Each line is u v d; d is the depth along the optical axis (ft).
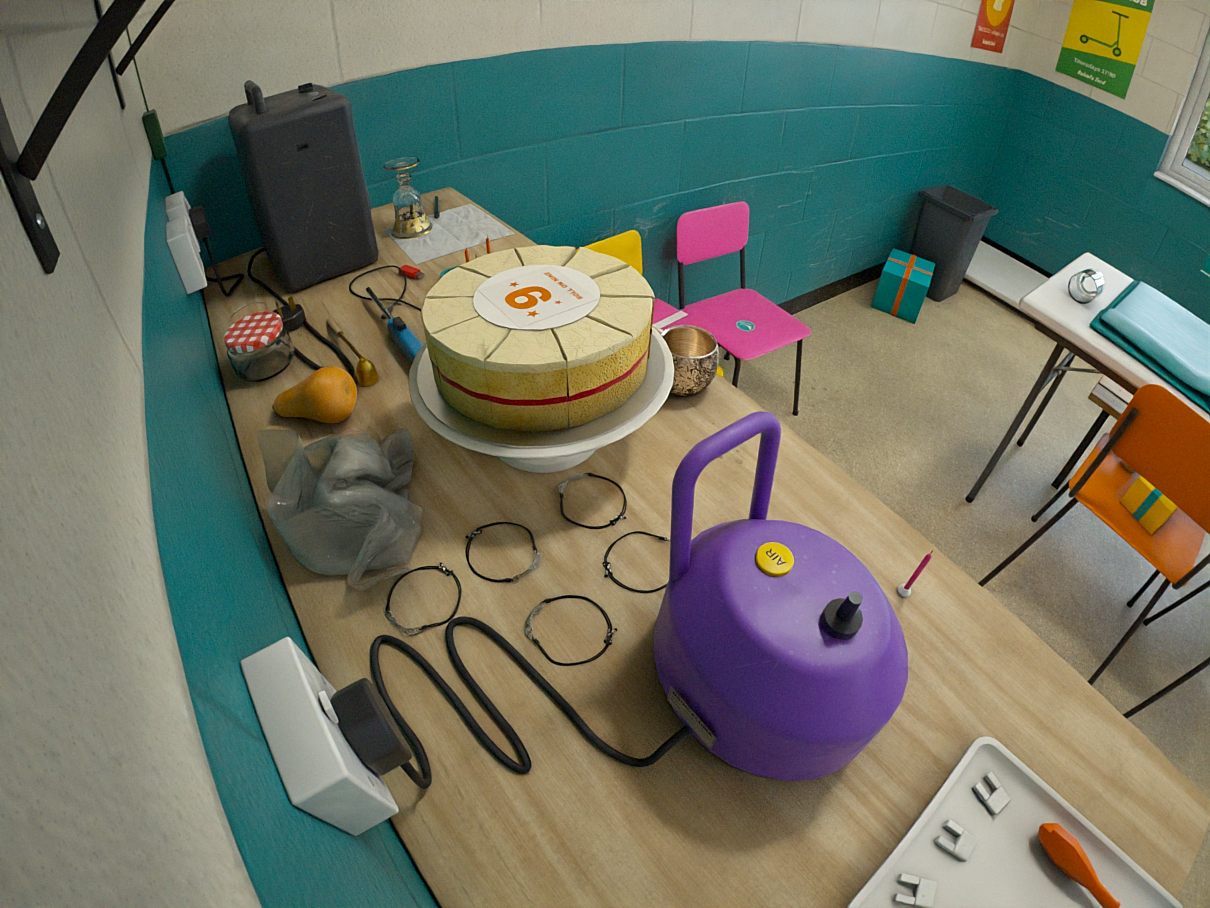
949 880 1.147
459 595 1.719
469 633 1.644
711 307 5.999
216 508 1.265
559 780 1.365
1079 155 7.977
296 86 2.921
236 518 1.470
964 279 9.331
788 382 7.034
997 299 8.967
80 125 0.938
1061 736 1.398
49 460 0.470
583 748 1.427
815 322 8.020
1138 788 1.246
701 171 5.443
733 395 2.413
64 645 0.365
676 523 1.234
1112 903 0.972
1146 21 5.764
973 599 1.749
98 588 0.480
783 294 7.678
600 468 2.108
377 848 1.012
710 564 1.288
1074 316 3.981
